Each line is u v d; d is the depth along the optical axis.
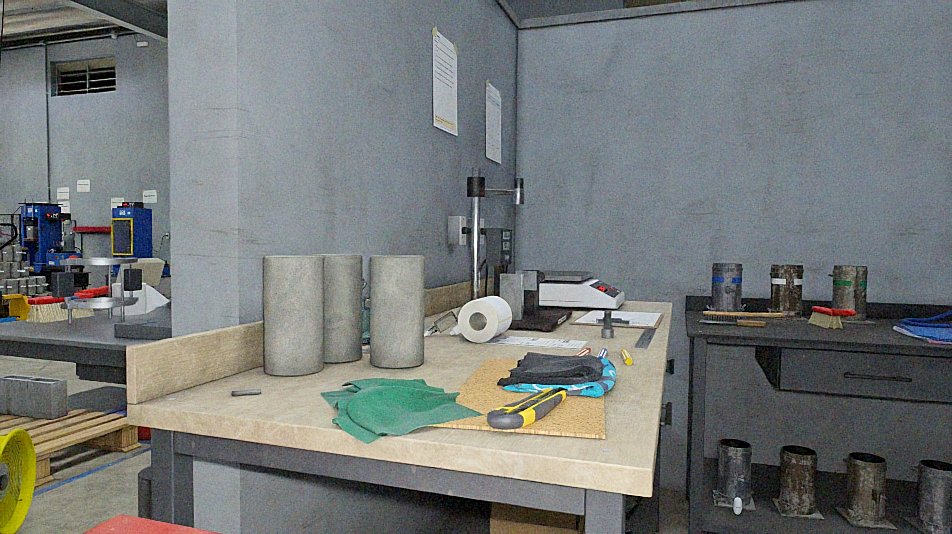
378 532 1.593
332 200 1.346
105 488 2.625
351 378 1.003
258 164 1.108
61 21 9.829
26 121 11.150
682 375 2.631
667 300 2.639
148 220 9.480
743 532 1.925
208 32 1.064
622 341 1.393
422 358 1.112
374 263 1.085
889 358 1.776
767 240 2.503
